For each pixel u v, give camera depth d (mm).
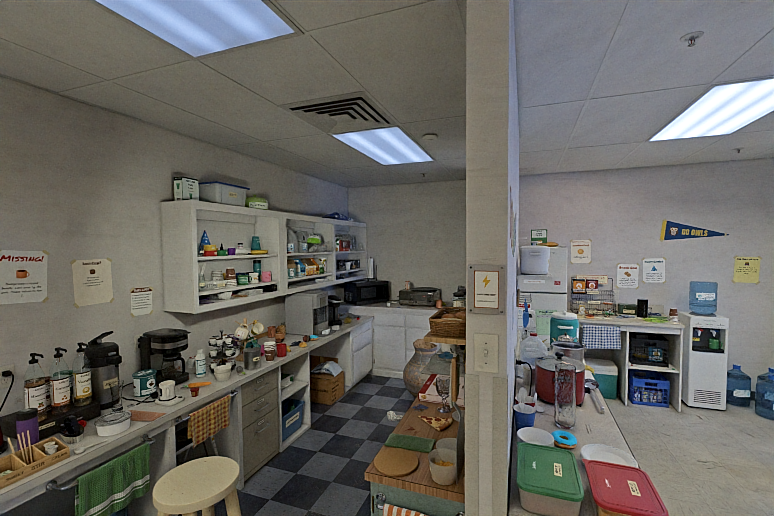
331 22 1440
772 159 3808
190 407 2149
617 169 4292
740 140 3152
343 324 4289
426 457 1427
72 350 2163
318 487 2584
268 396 2873
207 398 2265
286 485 2608
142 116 2457
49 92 2048
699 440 3158
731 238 3955
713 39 1583
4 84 1871
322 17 1408
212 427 2256
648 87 2066
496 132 1044
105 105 2263
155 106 2285
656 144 3254
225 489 1661
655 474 2698
